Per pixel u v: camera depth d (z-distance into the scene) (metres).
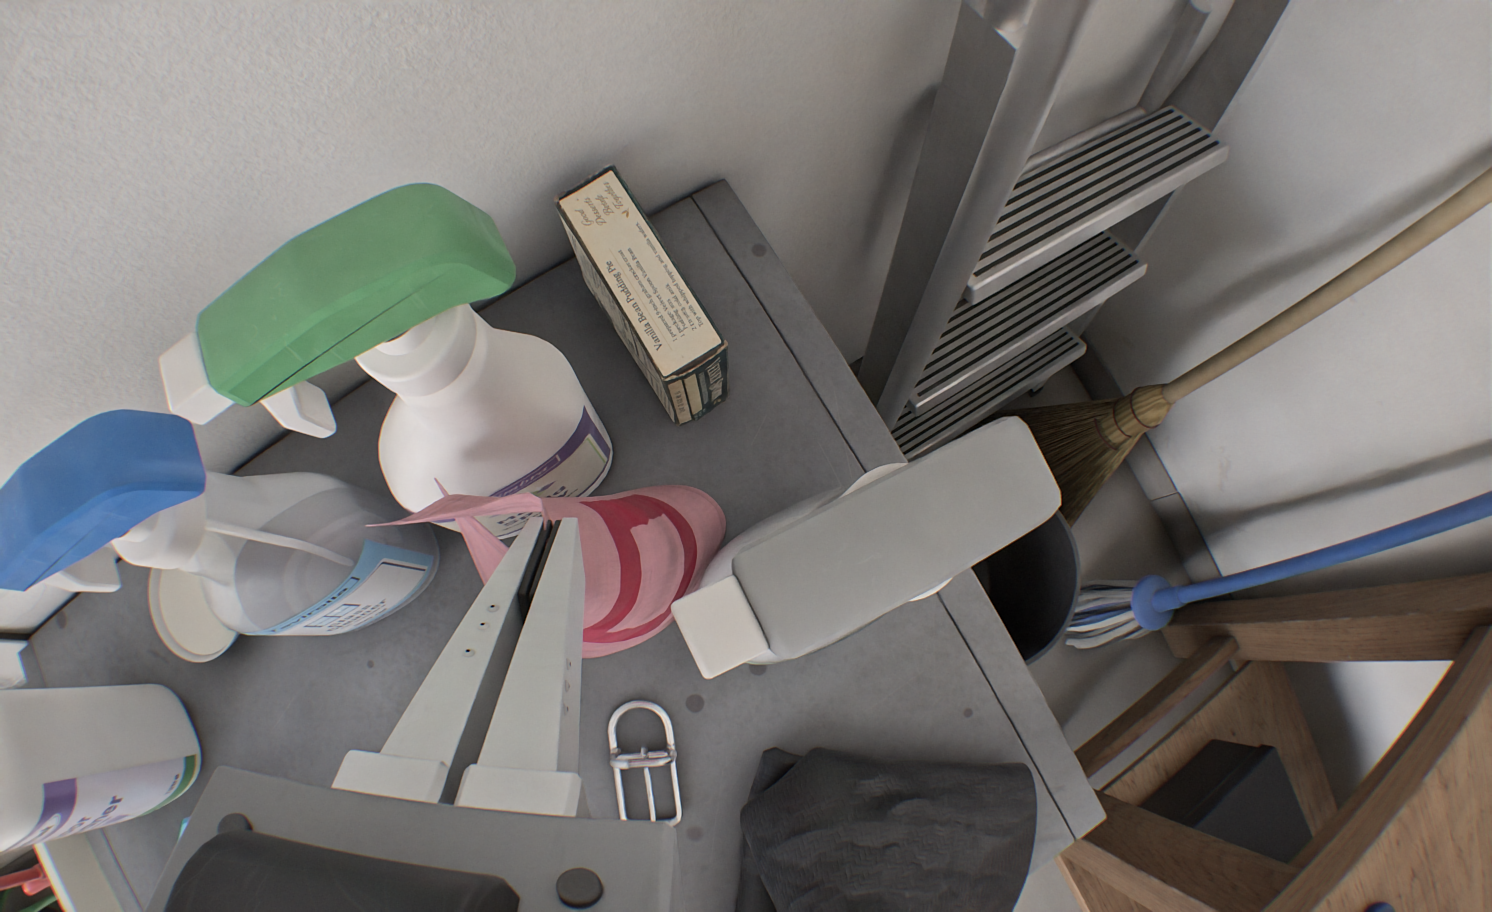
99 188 0.197
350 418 0.436
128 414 0.175
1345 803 0.509
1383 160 0.548
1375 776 0.504
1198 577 1.260
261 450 0.437
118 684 0.398
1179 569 1.293
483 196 0.359
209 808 0.097
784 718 0.411
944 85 0.435
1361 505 0.797
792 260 0.681
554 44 0.289
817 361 0.448
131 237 0.228
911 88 0.489
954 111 0.442
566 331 0.448
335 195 0.292
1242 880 0.503
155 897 0.080
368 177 0.295
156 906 0.078
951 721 0.413
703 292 0.454
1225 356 0.770
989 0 0.353
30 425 0.260
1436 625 0.607
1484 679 0.408
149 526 0.198
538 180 0.373
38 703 0.265
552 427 0.308
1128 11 0.521
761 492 0.434
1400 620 0.668
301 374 0.185
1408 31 0.434
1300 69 0.589
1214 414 1.034
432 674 0.150
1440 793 0.381
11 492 0.156
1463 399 0.570
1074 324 1.083
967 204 0.349
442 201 0.184
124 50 0.161
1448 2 0.372
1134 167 0.622
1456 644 0.579
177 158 0.215
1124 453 0.987
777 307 0.453
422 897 0.074
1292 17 0.558
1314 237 0.696
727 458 0.437
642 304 0.358
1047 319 0.834
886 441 0.440
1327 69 0.555
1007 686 0.416
